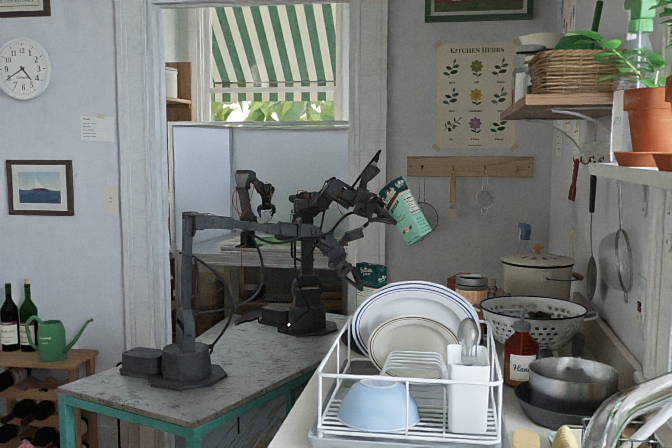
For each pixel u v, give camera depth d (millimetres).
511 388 1513
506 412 1376
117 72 2935
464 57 2720
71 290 3118
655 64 1018
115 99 2981
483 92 2723
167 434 3163
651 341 1216
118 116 2958
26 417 2891
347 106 5395
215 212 4760
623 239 1421
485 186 2763
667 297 1154
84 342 3136
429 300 1420
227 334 2370
